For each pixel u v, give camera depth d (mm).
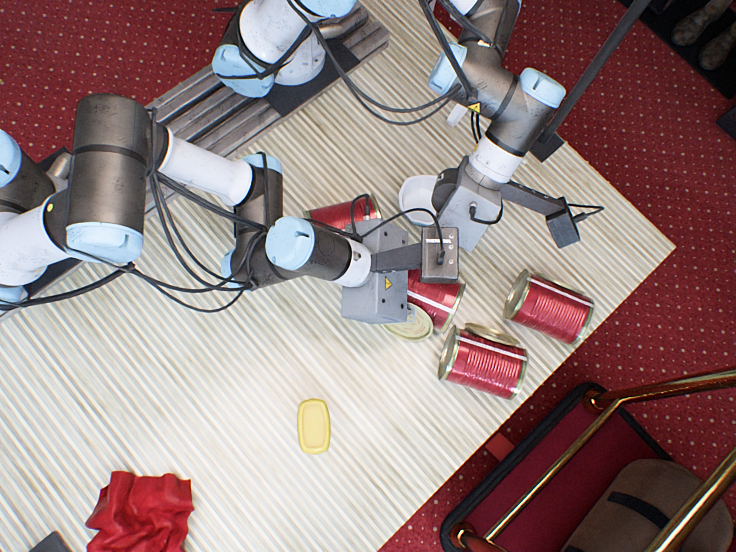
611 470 1516
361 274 768
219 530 840
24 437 854
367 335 944
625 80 2176
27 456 847
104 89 1978
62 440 858
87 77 1986
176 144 672
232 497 855
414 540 1642
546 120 738
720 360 1880
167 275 944
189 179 701
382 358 935
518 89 718
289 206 998
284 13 711
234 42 800
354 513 863
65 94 1960
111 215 576
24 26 2023
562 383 1813
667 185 2057
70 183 589
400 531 1646
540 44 2191
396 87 1088
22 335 897
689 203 2043
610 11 2267
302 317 943
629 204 1057
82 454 854
